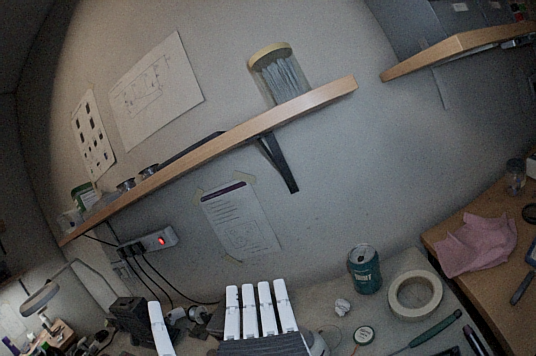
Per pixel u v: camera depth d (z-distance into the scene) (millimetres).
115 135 455
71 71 437
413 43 210
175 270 537
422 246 388
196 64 375
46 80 476
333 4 297
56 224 703
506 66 207
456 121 303
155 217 494
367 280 305
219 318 332
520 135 240
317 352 205
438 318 174
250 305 184
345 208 399
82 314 692
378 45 304
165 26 360
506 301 84
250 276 487
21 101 574
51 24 404
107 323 449
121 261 586
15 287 332
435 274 256
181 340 373
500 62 213
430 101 309
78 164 521
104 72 415
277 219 430
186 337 382
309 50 334
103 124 455
